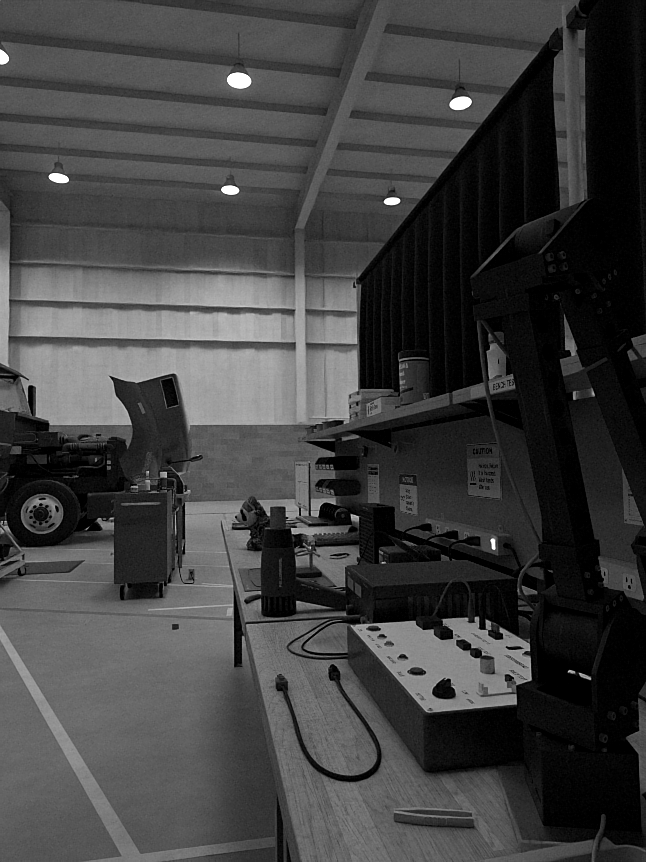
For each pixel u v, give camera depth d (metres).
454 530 1.849
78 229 19.456
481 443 1.772
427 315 2.750
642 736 0.737
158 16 11.847
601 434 1.235
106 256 19.571
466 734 0.669
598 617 0.560
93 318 19.432
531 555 1.504
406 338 2.949
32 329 19.070
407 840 0.541
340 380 20.838
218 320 20.128
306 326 20.675
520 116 1.928
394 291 3.145
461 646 0.890
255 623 1.305
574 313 0.623
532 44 12.725
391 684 0.779
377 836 0.548
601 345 0.619
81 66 13.295
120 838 1.943
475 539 1.691
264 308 20.360
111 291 19.539
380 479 2.819
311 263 20.876
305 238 20.650
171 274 19.935
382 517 1.870
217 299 20.166
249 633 1.209
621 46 1.466
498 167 2.088
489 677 0.773
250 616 1.343
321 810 0.590
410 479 2.394
